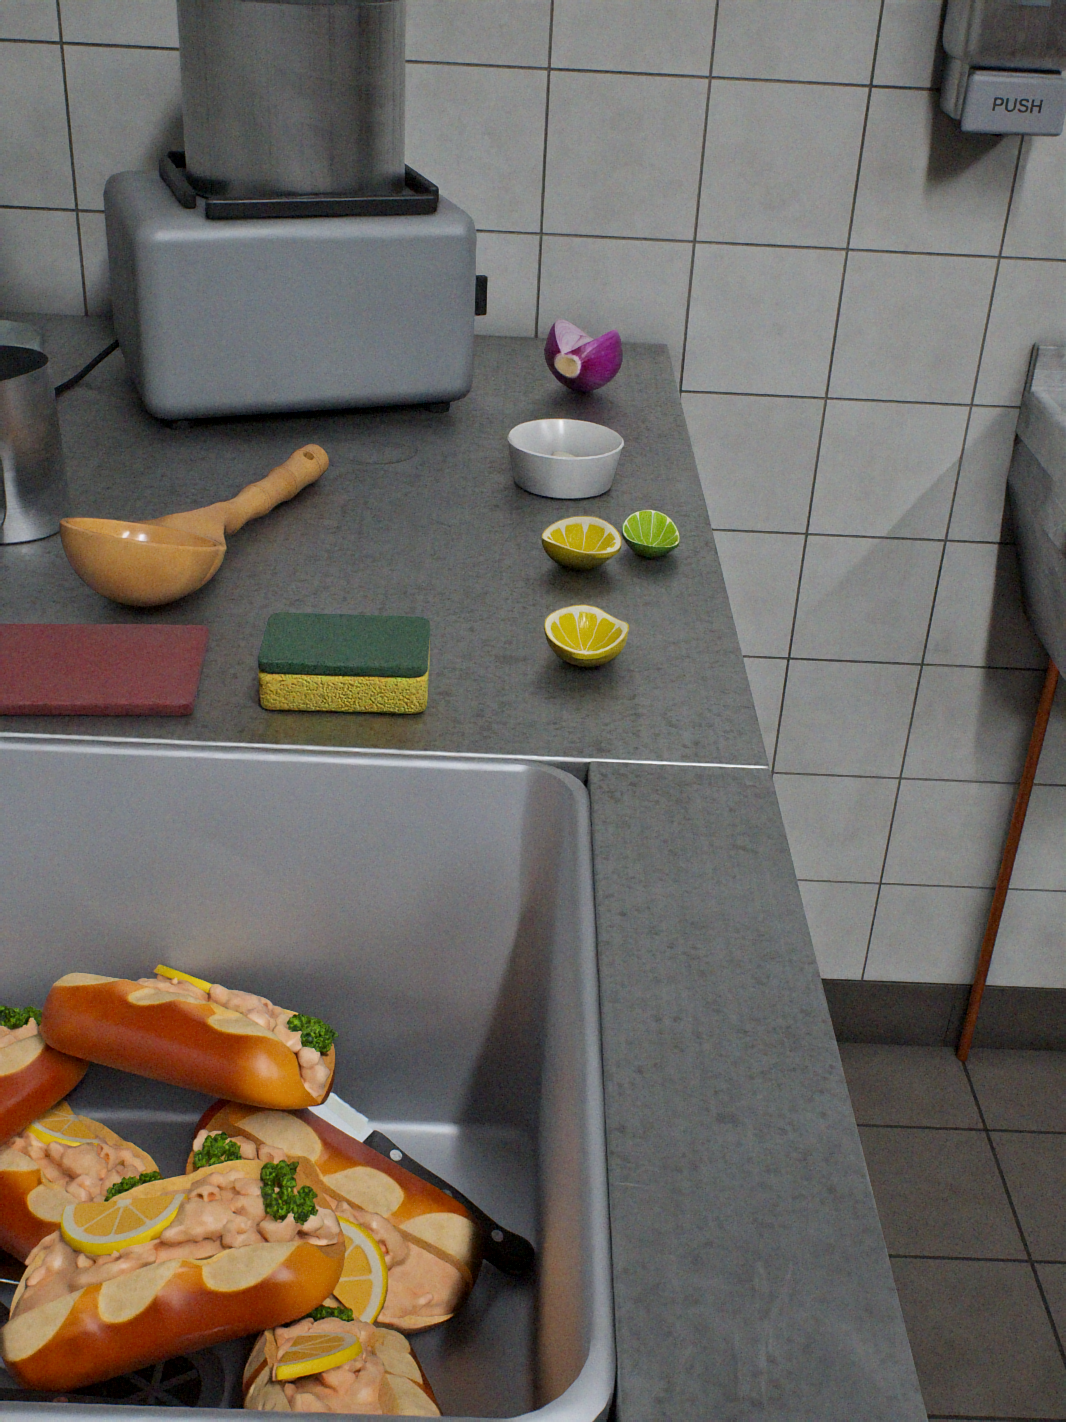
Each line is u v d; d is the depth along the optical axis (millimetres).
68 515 1096
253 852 872
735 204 1512
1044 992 1981
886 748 1810
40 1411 492
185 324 1228
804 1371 519
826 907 1921
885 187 1504
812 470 1645
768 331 1573
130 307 1257
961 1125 1902
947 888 1906
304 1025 833
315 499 1166
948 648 1746
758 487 1654
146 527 1023
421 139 1484
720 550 1689
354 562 1070
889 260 1538
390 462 1241
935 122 1475
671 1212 576
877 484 1652
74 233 1528
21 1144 864
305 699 881
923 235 1526
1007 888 1872
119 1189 829
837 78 1457
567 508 1175
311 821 862
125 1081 952
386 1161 847
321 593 1024
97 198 1512
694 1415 502
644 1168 595
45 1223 811
